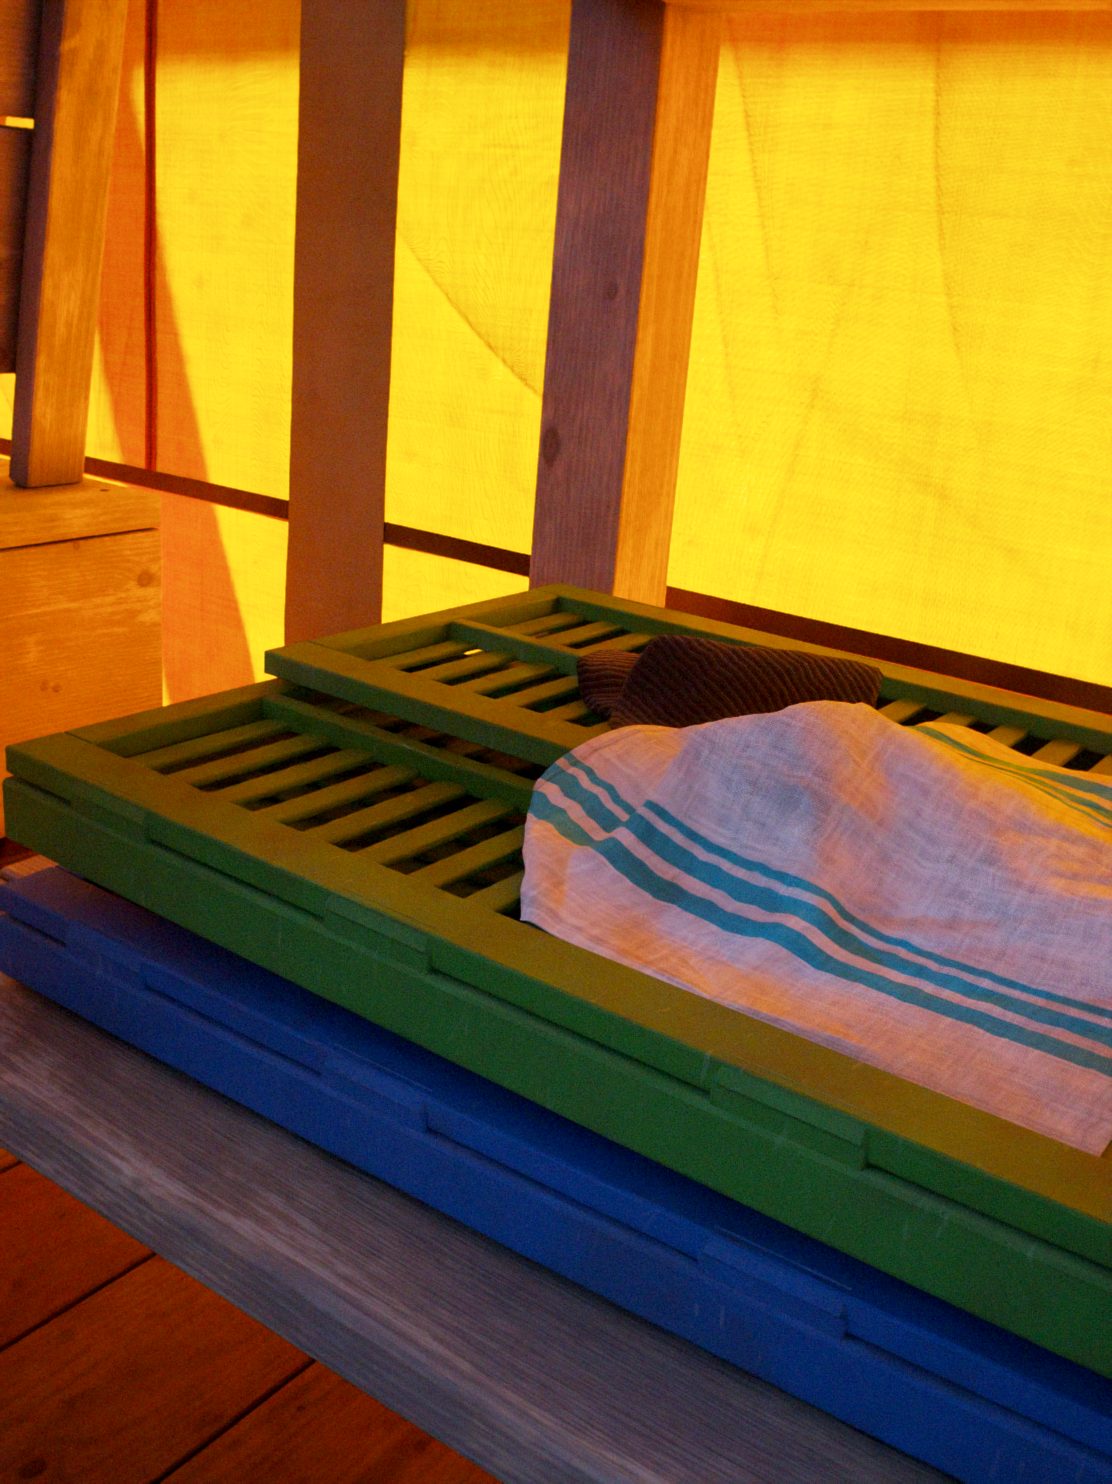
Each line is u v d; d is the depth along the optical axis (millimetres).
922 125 864
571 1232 404
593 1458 355
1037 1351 343
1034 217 839
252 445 1271
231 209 1222
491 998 404
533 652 671
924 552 927
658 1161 375
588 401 890
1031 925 430
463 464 1135
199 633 1374
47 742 534
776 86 912
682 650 587
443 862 478
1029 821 462
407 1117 434
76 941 514
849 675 592
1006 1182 318
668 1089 368
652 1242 391
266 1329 696
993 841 452
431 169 1087
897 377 911
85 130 1075
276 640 1309
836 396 938
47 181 1071
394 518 1192
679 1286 385
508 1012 398
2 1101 484
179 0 1204
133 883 492
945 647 935
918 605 939
